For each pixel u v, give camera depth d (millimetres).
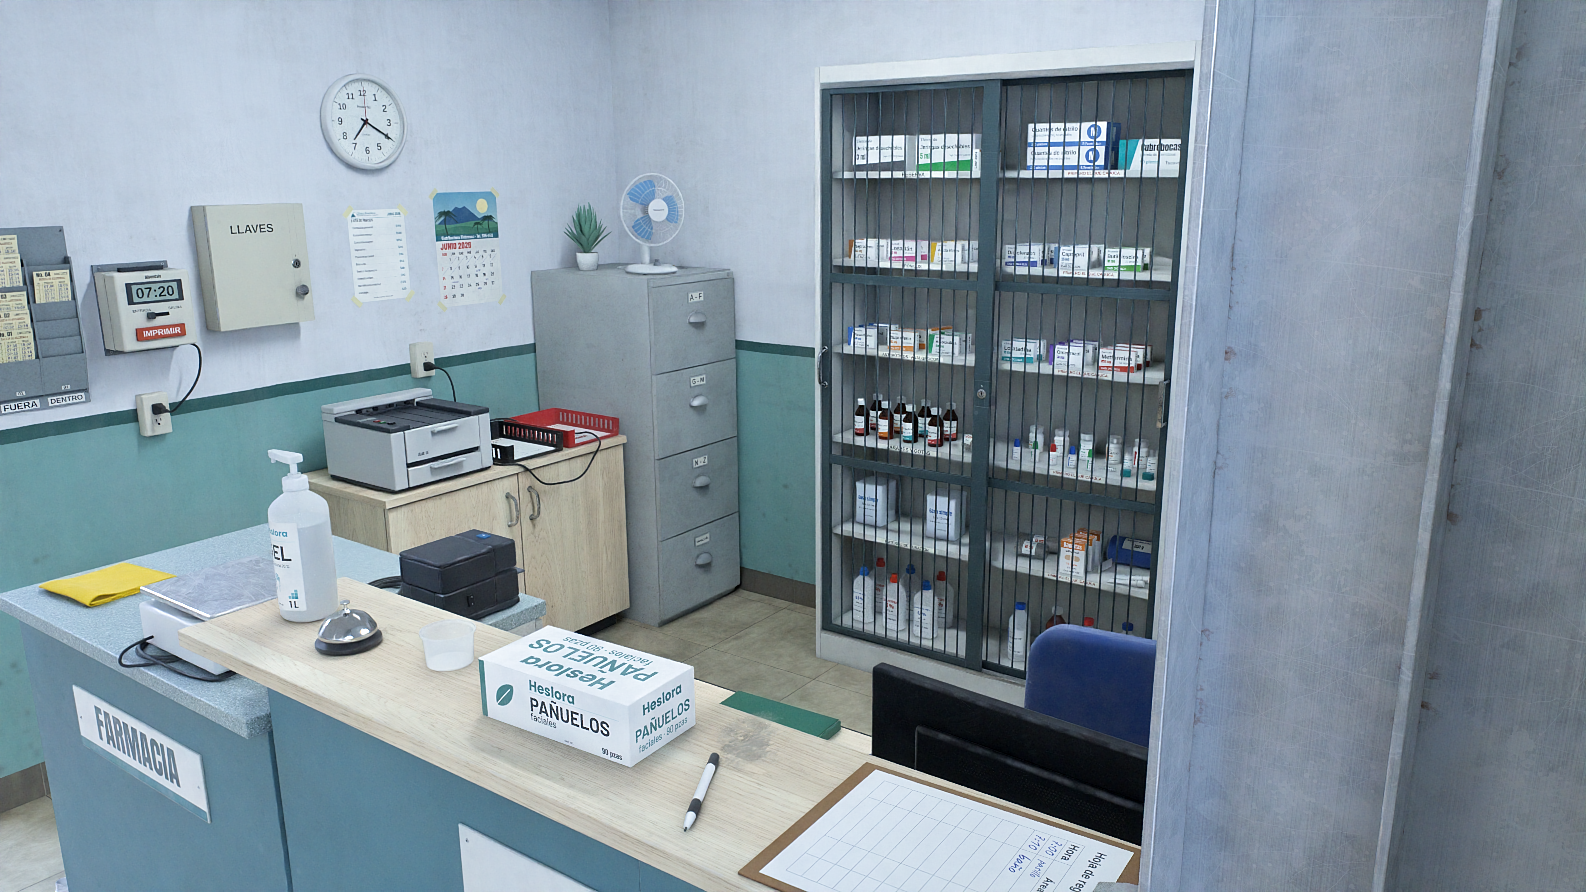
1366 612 420
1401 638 414
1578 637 382
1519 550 387
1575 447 371
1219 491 443
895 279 3528
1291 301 414
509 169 4180
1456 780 413
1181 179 2989
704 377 4259
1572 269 362
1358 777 433
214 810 1860
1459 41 368
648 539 4220
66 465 3088
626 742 1182
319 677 1407
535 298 4322
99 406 3137
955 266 3407
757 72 4117
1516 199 367
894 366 3989
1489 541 391
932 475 3590
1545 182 362
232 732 1764
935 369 3894
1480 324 380
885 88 3417
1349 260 400
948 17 3642
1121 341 3490
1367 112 387
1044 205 3549
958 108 3299
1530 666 392
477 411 3592
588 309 4166
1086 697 1984
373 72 3680
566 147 4390
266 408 3534
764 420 4420
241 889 1859
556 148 4350
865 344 3649
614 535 4166
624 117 4534
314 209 3576
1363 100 387
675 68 4335
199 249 3281
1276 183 409
